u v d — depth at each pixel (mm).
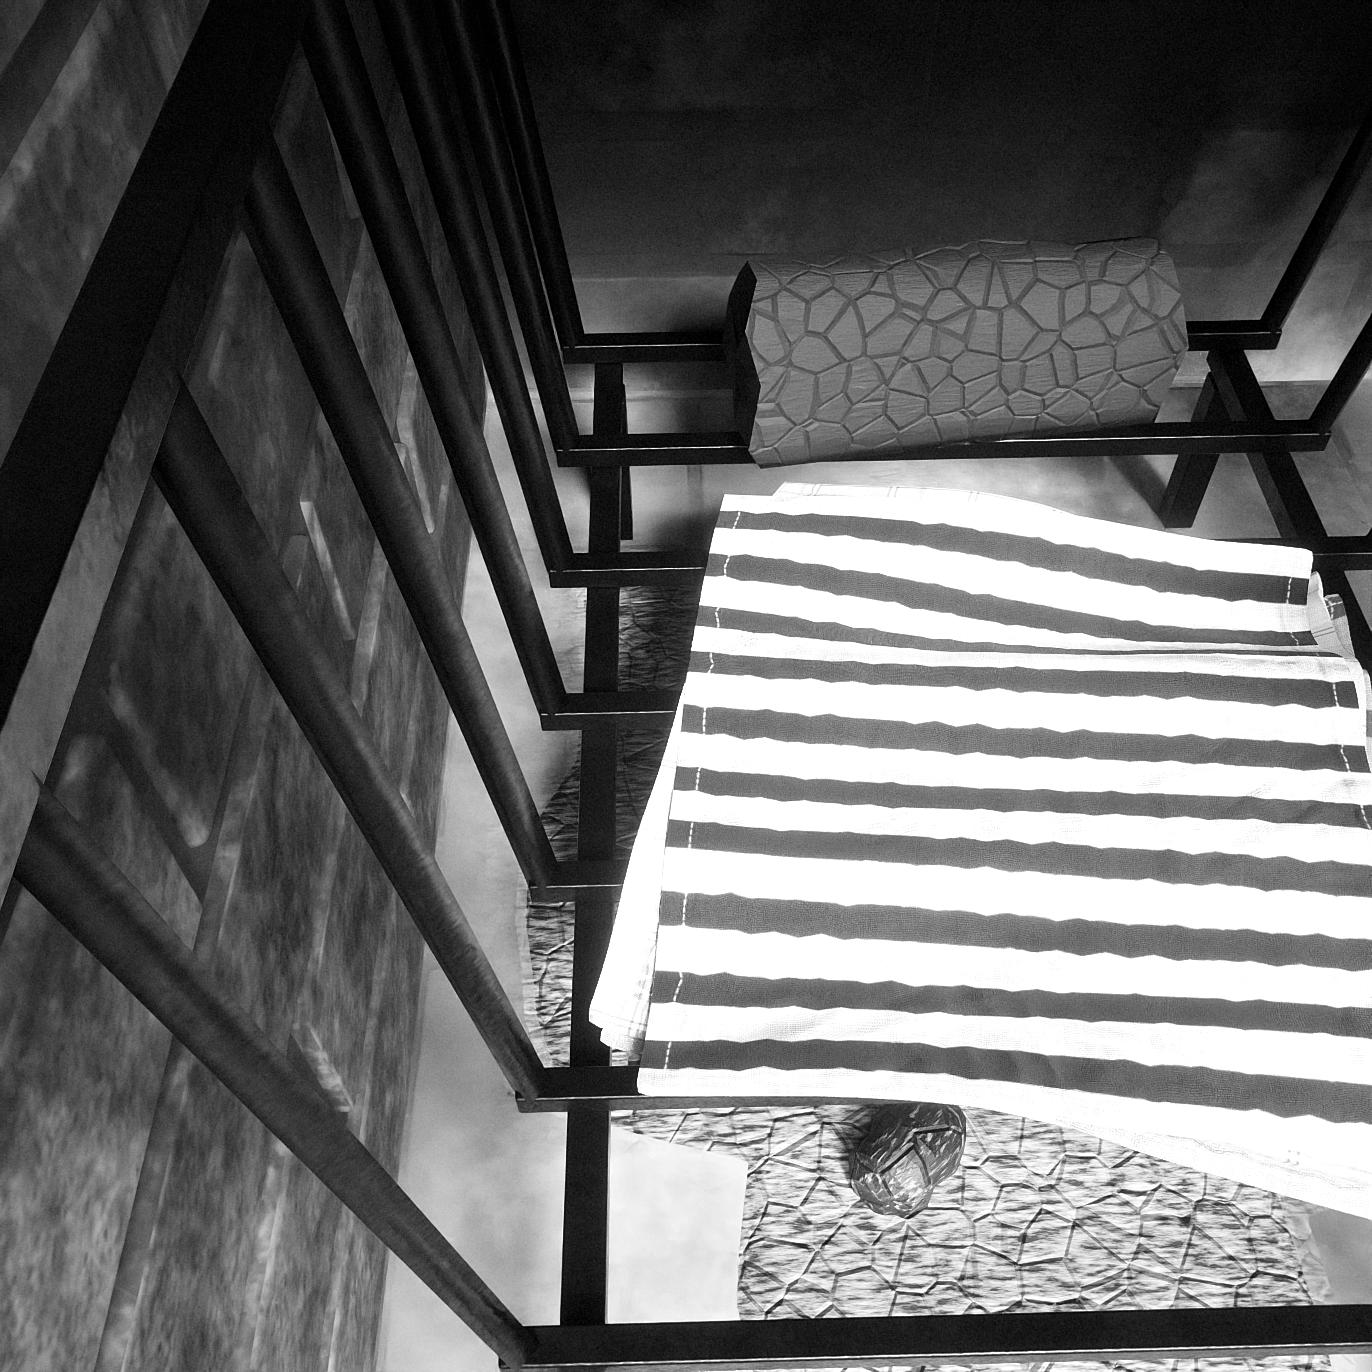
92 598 157
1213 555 506
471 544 667
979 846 418
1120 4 583
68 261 230
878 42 594
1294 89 615
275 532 344
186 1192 274
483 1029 342
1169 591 505
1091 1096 365
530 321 498
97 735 237
